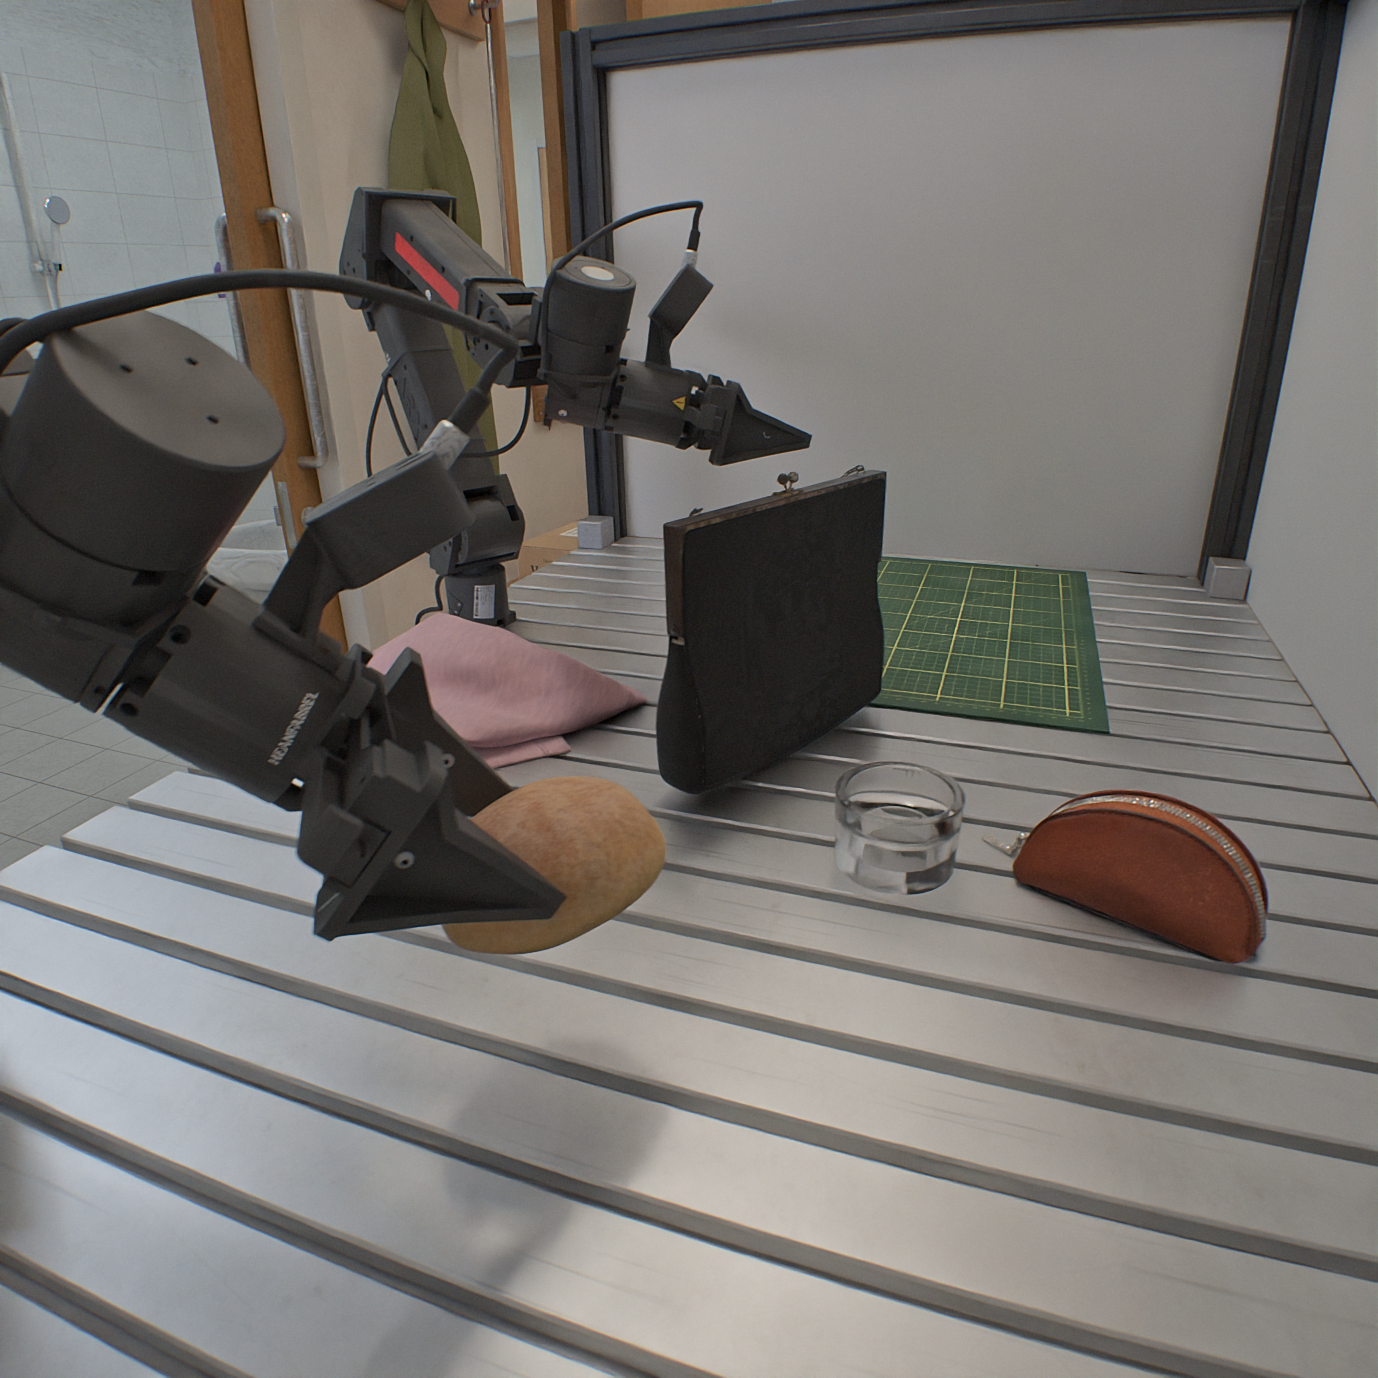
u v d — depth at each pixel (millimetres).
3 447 225
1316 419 772
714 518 529
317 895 277
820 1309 286
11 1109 376
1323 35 778
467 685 691
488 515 846
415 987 432
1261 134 849
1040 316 983
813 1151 343
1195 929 435
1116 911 461
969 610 927
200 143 3856
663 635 890
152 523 230
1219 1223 308
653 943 460
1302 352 831
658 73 1016
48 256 3304
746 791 600
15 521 225
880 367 1062
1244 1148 335
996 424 1042
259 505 4275
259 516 4302
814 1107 362
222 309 3915
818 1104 364
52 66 3254
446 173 1629
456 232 779
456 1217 319
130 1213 319
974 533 1100
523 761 646
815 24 911
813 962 455
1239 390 910
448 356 860
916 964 440
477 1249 308
